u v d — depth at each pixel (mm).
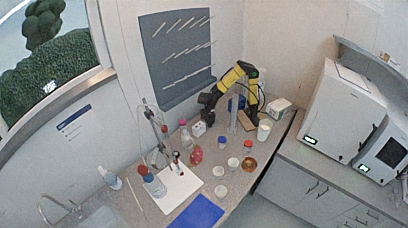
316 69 961
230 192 693
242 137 971
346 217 634
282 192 1076
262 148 892
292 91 1227
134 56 633
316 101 678
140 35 603
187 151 905
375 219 385
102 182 742
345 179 617
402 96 391
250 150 888
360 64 648
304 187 868
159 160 847
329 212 763
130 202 643
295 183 918
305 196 898
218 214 605
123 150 804
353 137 571
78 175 588
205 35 906
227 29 1058
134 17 532
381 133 421
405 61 271
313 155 803
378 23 361
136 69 674
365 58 592
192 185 712
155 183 592
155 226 557
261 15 1032
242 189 701
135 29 568
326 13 658
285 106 1061
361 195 491
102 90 576
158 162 836
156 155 816
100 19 437
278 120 1070
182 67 889
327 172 690
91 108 558
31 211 289
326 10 643
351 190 547
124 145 798
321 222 873
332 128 665
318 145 793
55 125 429
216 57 1114
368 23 435
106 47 535
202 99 911
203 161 847
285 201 1108
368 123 469
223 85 857
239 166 808
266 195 1271
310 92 1099
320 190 765
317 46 858
